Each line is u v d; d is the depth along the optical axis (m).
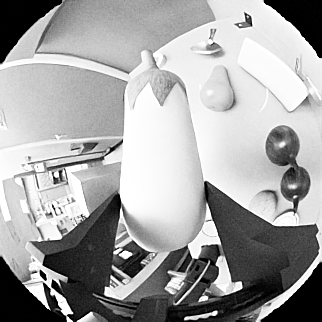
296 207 0.091
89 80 0.436
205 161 0.260
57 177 4.842
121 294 0.358
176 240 0.066
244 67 0.144
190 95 0.251
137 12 0.160
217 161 0.244
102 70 0.404
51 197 4.089
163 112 0.065
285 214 0.138
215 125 0.234
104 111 0.790
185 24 0.254
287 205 0.150
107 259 0.056
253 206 0.185
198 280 0.148
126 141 0.077
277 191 0.168
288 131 0.104
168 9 0.164
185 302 0.105
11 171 0.557
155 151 0.066
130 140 0.072
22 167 0.716
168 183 0.065
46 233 2.999
